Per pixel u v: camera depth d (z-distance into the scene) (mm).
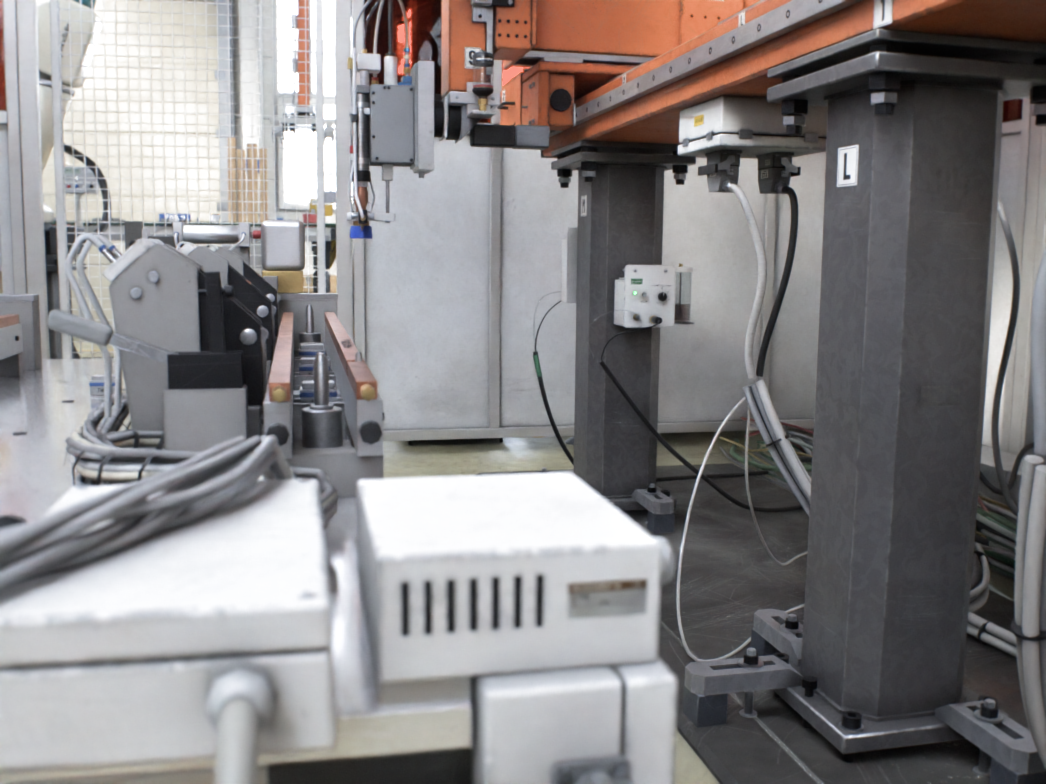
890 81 1397
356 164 2548
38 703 464
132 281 1054
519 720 538
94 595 490
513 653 553
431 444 4278
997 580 2525
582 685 544
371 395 963
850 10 1452
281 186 10259
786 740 1640
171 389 1009
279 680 487
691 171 4143
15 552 497
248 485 679
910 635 1579
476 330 4043
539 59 2889
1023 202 3525
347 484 1016
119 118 9747
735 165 2071
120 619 467
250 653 485
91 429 1045
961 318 1522
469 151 3942
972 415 1549
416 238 3944
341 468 1012
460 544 555
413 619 538
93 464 960
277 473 762
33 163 3596
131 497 569
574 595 555
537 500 656
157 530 600
